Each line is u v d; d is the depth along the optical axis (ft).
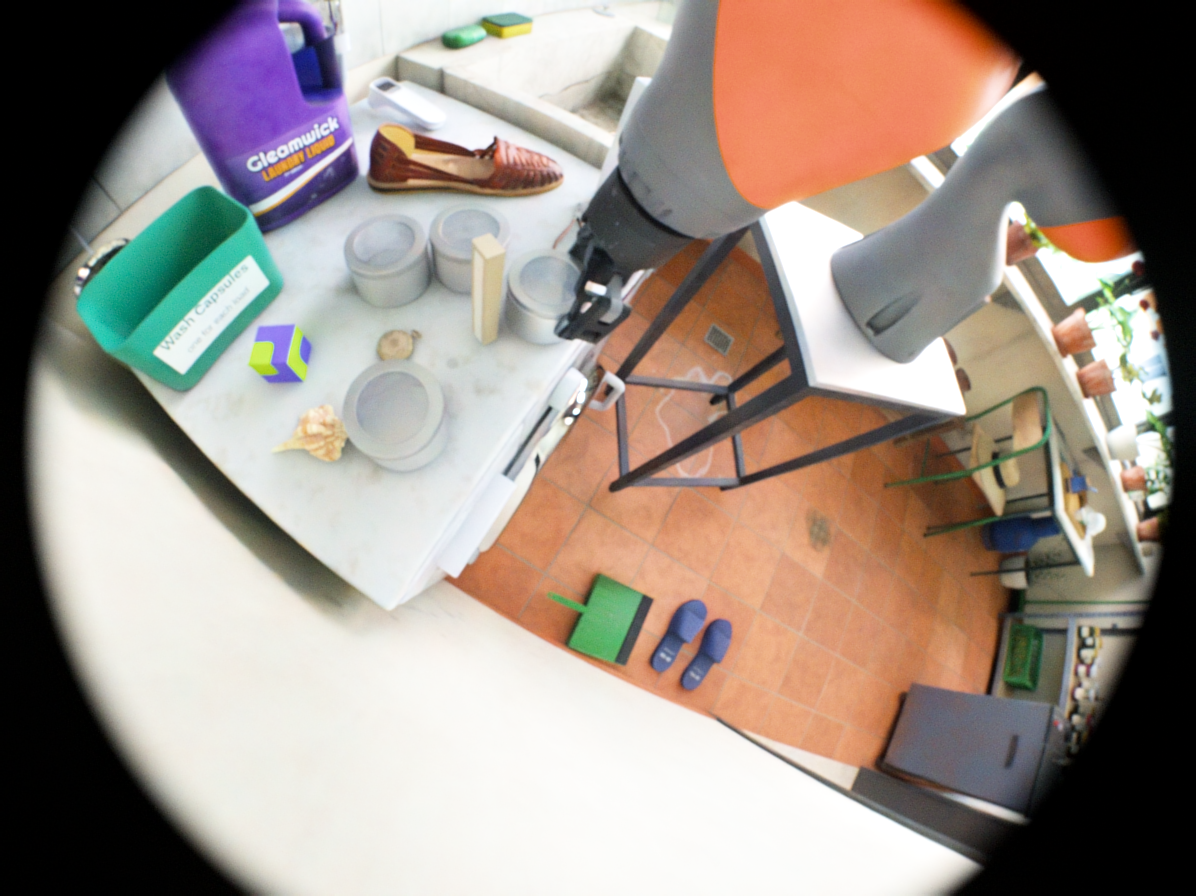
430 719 0.756
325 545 0.888
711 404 4.764
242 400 0.906
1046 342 2.956
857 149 0.371
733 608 4.123
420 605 1.788
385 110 1.374
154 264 0.709
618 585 3.832
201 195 0.729
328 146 0.975
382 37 1.252
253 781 0.279
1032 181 0.776
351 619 1.019
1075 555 3.653
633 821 0.720
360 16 1.062
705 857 0.639
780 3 0.253
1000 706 2.931
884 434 2.361
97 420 0.622
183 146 0.843
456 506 1.029
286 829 0.250
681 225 0.649
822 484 5.011
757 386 5.125
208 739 0.281
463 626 1.954
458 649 1.479
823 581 4.584
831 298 1.628
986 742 2.801
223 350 0.901
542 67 1.968
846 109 0.315
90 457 0.495
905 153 0.367
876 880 0.651
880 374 1.585
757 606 4.208
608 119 2.867
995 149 0.830
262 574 0.825
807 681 4.115
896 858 0.852
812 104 0.328
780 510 4.669
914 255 1.306
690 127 0.458
